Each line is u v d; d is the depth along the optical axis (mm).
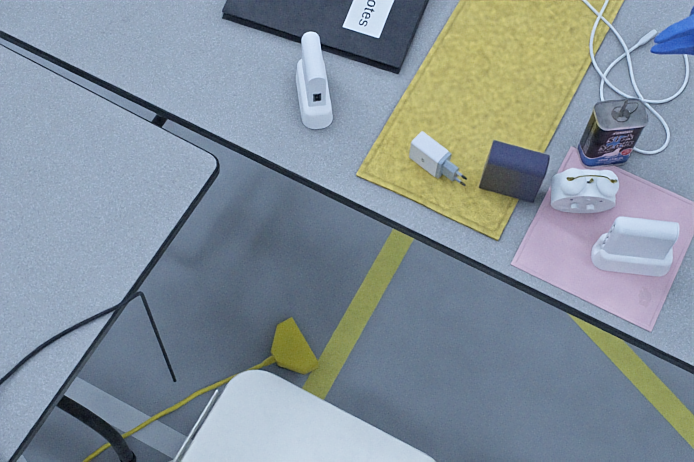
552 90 1679
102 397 2221
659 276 1553
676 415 2231
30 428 1441
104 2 1736
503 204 1593
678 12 1752
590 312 1529
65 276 1534
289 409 1766
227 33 1716
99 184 1597
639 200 1604
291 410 1765
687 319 1528
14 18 1719
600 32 1727
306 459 1732
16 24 1714
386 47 1688
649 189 1612
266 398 1772
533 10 1742
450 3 1750
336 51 1703
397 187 1601
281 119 1651
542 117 1658
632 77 1692
